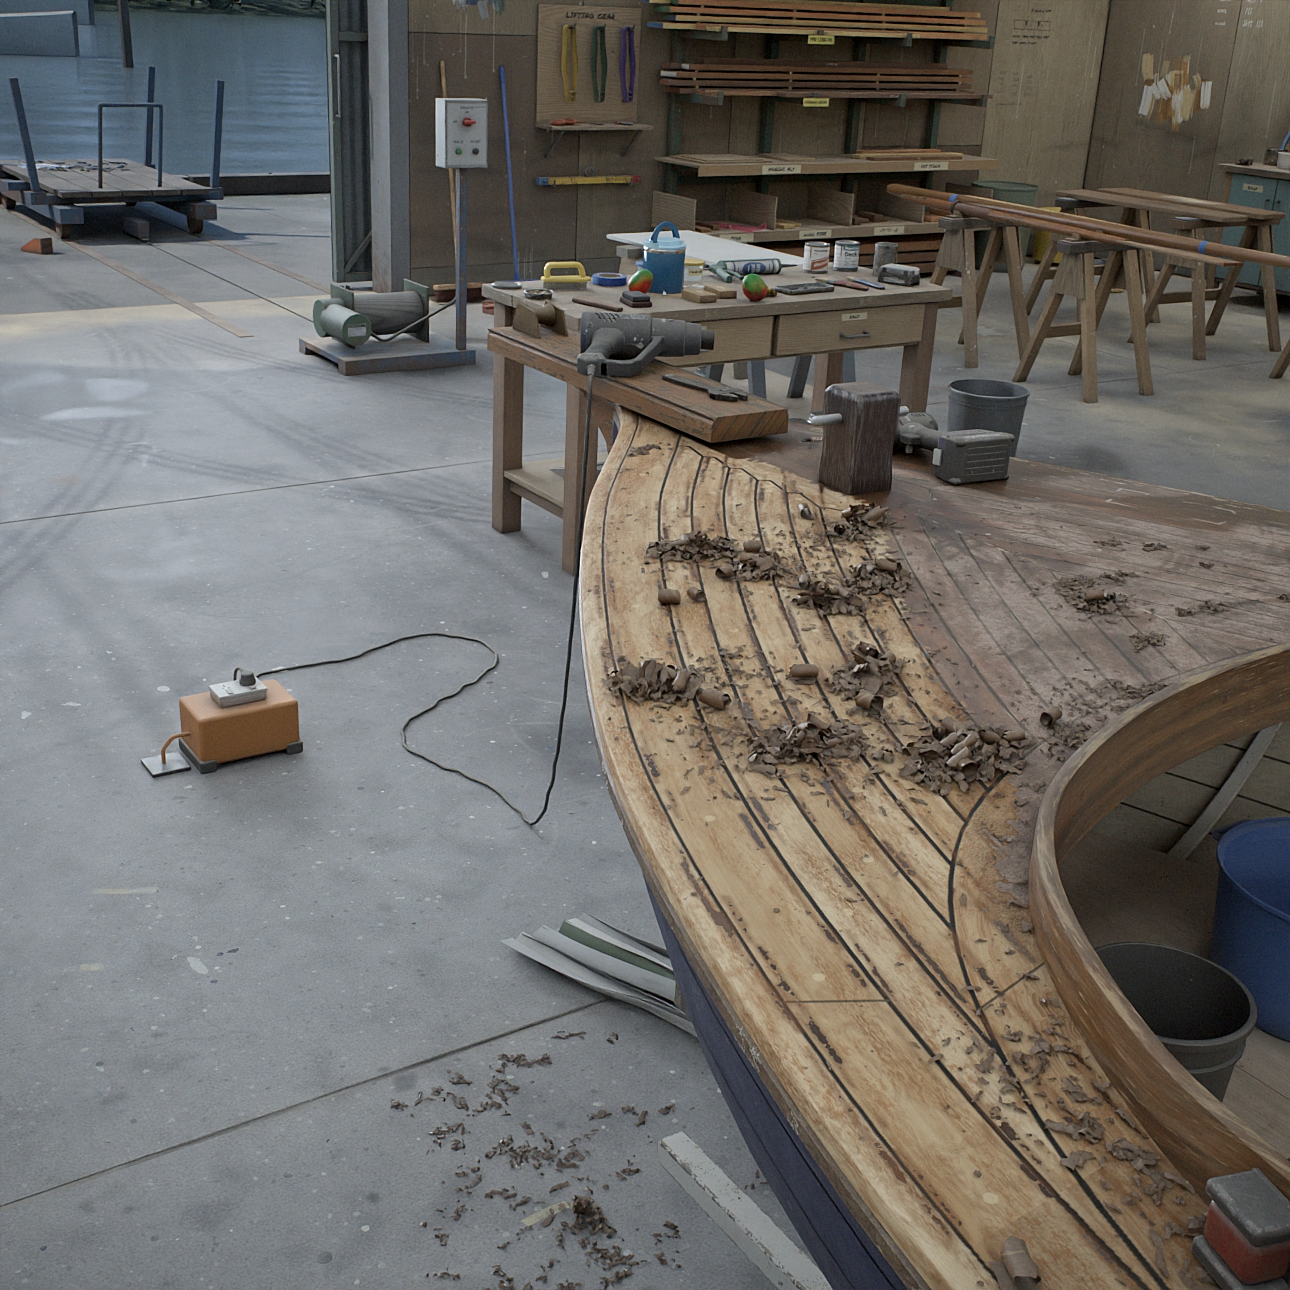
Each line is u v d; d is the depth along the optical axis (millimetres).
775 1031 1279
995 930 1393
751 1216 2103
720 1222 2129
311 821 3463
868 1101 1202
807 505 2360
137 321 8267
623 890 3256
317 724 3913
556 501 4996
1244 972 2137
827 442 2496
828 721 1751
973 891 1447
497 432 5238
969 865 1486
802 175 10458
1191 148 11122
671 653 1922
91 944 2989
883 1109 1194
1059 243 7442
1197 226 8528
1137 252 7662
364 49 9028
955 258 8109
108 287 9104
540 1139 2541
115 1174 2423
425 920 3118
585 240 9744
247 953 2985
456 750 3815
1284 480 6418
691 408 2711
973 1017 1286
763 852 1514
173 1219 2341
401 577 4904
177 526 5255
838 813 1574
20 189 11042
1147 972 1986
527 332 3217
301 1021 2799
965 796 1601
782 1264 2026
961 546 2265
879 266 5572
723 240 7484
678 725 1751
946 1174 1133
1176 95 11147
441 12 8750
